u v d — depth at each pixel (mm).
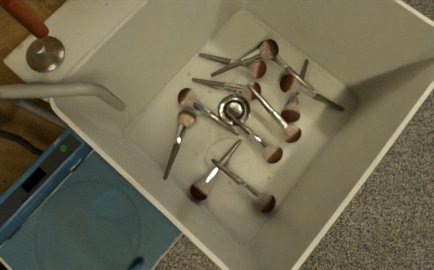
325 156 740
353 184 488
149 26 603
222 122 802
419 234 1280
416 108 506
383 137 523
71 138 730
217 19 825
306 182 715
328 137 811
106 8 546
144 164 687
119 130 784
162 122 820
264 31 876
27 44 532
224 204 774
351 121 774
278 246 567
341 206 473
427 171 1336
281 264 496
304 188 694
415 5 1510
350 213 1300
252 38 872
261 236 703
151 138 811
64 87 463
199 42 830
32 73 520
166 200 532
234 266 493
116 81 638
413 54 607
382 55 666
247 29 878
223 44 868
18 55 527
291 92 791
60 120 726
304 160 798
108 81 616
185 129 770
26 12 269
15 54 528
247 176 789
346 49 730
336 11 663
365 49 688
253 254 647
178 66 824
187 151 803
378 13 593
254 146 806
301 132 782
